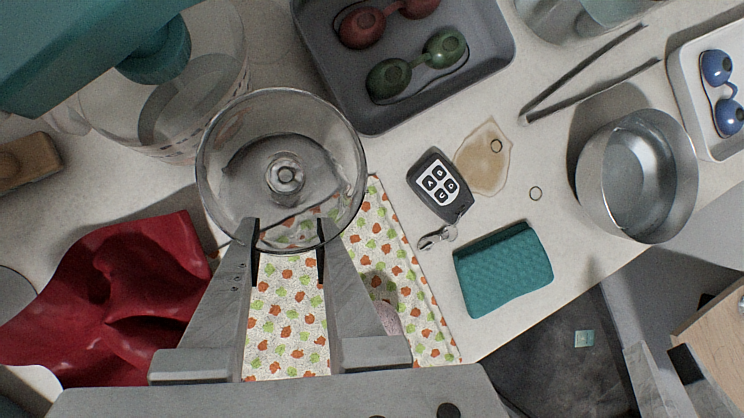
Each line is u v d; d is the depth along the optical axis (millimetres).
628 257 431
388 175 361
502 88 389
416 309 366
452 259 379
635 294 1275
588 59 414
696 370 332
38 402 293
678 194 396
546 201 403
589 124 415
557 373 1452
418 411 104
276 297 334
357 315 145
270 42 333
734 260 909
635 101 431
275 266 333
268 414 99
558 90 405
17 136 287
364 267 353
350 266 173
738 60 468
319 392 106
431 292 374
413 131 366
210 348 120
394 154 362
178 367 112
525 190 397
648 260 1163
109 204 305
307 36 337
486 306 370
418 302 366
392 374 114
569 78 400
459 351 382
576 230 413
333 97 325
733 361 866
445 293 377
